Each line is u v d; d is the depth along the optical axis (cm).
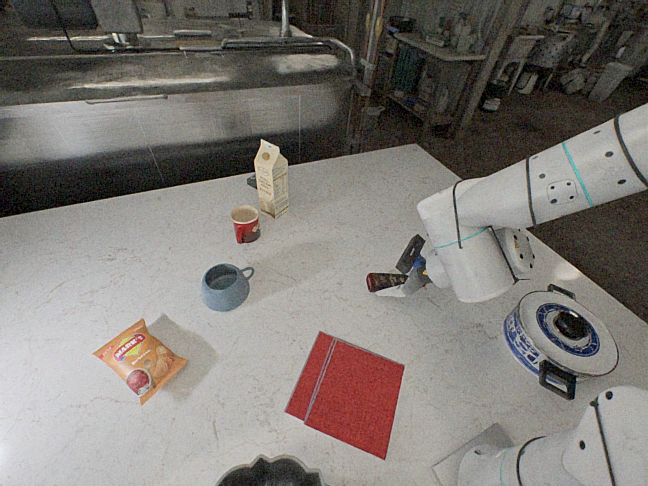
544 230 245.9
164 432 56.9
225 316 74.9
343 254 92.9
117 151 108.0
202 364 66.3
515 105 451.3
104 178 112.6
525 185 42.3
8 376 61.4
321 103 129.3
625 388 29.7
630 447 26.9
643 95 546.0
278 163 87.6
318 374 66.6
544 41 442.5
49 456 53.0
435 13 330.0
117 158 109.7
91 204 99.2
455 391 66.7
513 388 68.3
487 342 75.9
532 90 510.7
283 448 56.7
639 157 34.6
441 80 288.4
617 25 521.8
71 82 97.8
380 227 103.2
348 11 373.0
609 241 243.0
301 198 110.9
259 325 73.9
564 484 34.2
